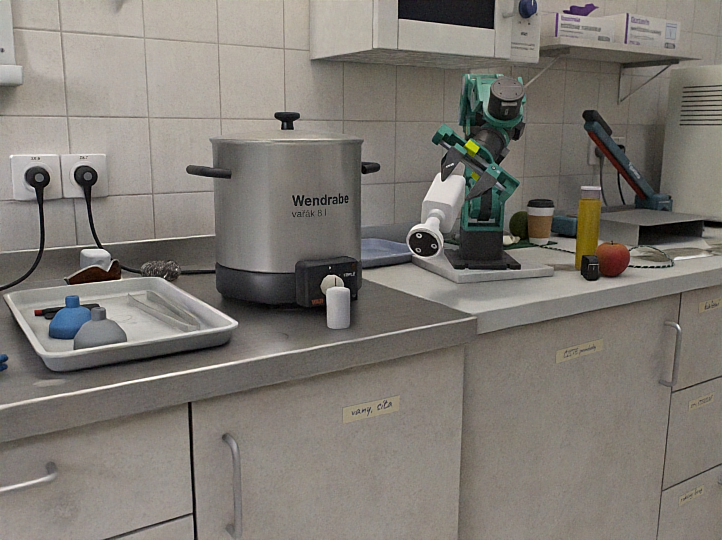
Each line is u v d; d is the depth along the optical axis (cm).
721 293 153.0
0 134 122.9
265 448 92.2
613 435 139.3
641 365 140.6
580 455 134.3
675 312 144.2
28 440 75.4
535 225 169.6
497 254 137.4
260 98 148.8
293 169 103.4
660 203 200.4
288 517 96.2
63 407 74.3
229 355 87.2
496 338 116.0
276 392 91.7
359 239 115.2
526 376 121.7
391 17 132.3
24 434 72.6
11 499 75.4
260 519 93.7
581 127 206.3
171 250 141.5
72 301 93.7
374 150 167.1
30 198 126.4
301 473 96.1
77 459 78.7
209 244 145.8
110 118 132.6
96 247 133.3
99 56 129.7
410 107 170.8
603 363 133.5
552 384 126.1
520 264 133.5
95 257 121.8
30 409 72.5
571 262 150.3
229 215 107.8
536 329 121.1
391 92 167.0
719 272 146.2
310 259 106.8
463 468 116.8
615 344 134.6
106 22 129.4
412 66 168.0
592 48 173.1
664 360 144.9
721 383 159.5
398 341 98.4
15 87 123.0
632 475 145.5
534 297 118.6
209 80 142.0
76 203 131.8
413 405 105.5
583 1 197.9
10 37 120.0
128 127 134.7
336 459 99.1
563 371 127.2
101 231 135.2
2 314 105.6
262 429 91.5
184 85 139.3
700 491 162.5
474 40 144.4
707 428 159.4
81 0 126.5
